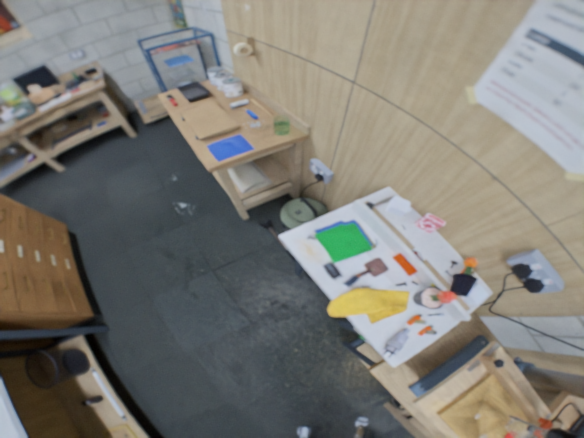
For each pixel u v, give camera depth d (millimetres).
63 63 1389
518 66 264
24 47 1029
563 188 334
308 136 1093
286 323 1395
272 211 1765
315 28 555
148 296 1429
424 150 604
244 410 1103
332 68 650
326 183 1208
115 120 1884
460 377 468
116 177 1896
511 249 529
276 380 1215
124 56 1697
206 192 1830
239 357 1278
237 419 1068
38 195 1792
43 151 1708
